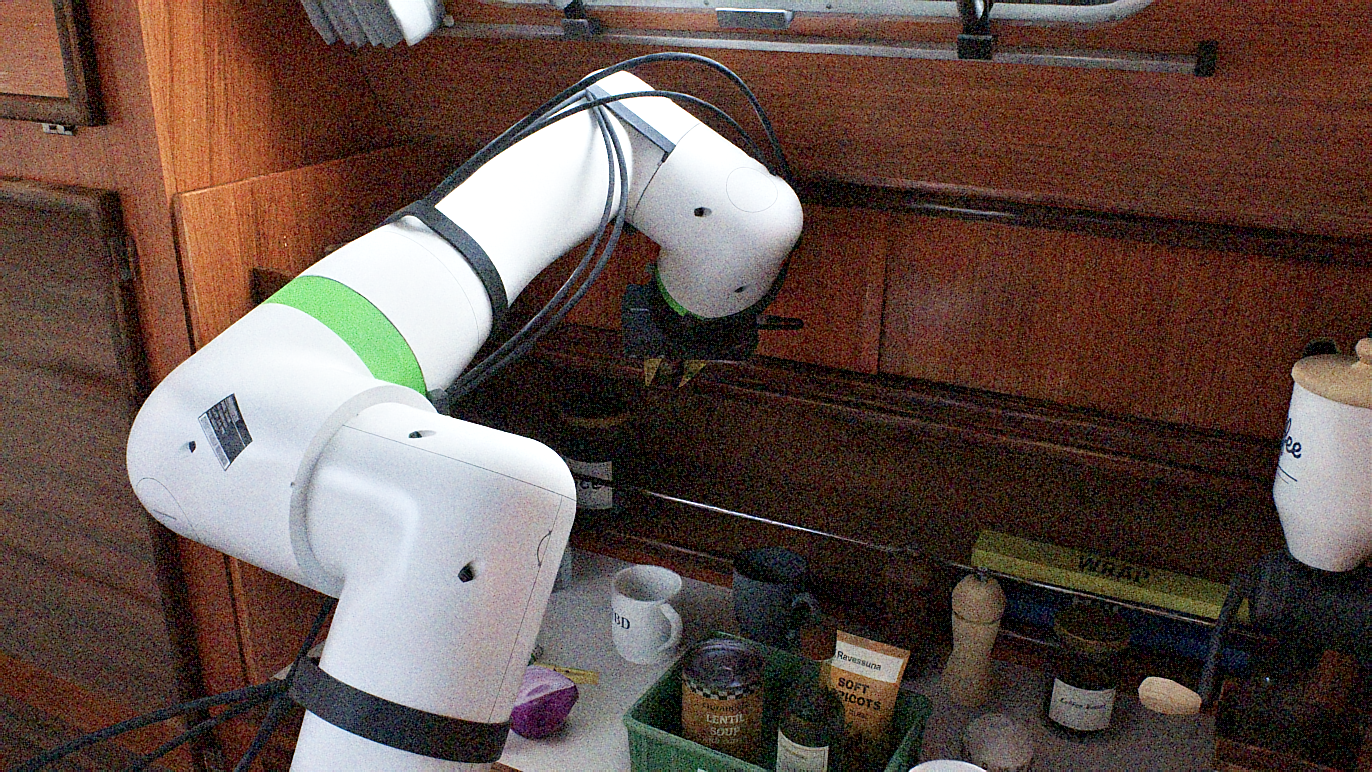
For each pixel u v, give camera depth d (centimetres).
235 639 117.8
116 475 115.7
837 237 116.9
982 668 114.2
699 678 101.1
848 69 94.1
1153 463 106.9
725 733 101.5
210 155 103.4
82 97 98.0
